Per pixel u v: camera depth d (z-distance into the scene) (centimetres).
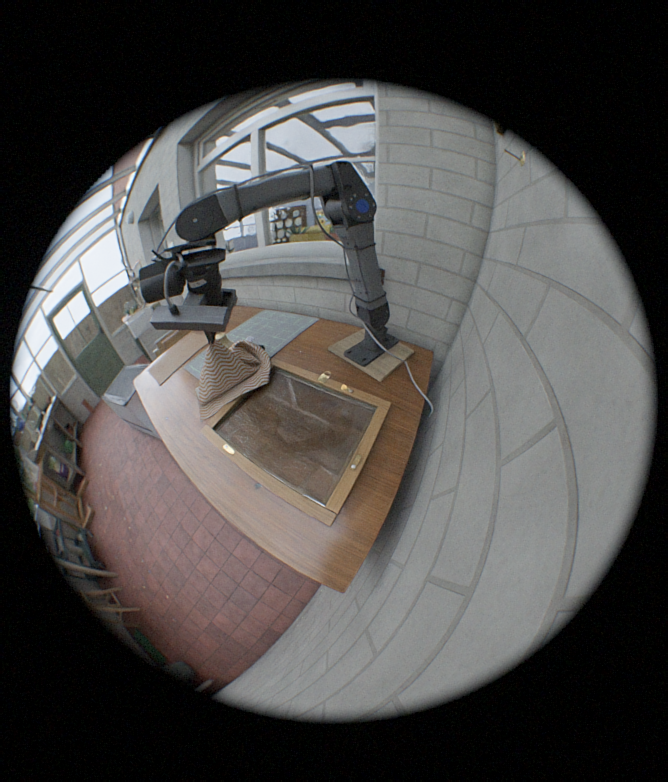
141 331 135.1
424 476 31.5
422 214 26.5
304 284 59.9
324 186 14.6
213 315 20.0
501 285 17.6
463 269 32.2
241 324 66.2
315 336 57.9
